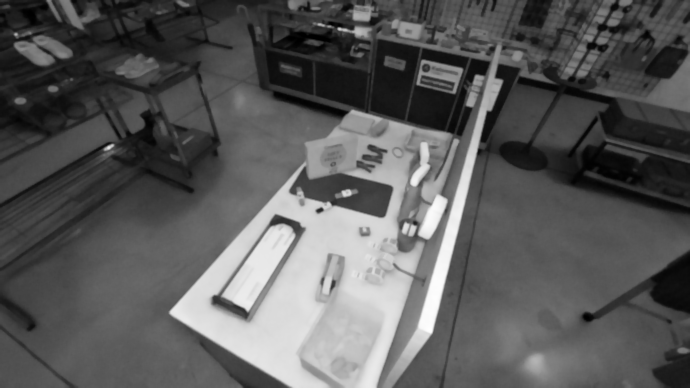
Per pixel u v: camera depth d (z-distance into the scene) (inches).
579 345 65.57
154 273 73.62
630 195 101.27
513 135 124.36
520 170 108.21
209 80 147.85
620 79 140.49
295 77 125.39
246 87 144.13
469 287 74.61
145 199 90.69
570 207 95.95
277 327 33.42
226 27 205.11
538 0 130.25
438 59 96.41
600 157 101.86
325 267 37.61
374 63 106.49
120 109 125.97
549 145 120.38
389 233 43.40
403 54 100.20
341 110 128.00
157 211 87.59
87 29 193.53
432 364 61.86
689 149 85.22
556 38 141.39
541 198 98.34
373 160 54.72
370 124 62.73
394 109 114.97
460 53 91.93
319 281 35.49
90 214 85.69
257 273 37.36
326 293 34.75
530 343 65.55
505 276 77.21
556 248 84.17
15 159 101.04
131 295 69.40
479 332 66.86
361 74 111.54
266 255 39.25
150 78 79.69
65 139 109.98
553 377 60.88
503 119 133.21
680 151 86.52
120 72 79.35
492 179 104.02
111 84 72.24
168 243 79.97
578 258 82.05
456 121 107.23
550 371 61.66
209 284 36.67
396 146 58.48
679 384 38.61
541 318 69.65
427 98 106.44
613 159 101.39
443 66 96.96
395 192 49.43
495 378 60.42
